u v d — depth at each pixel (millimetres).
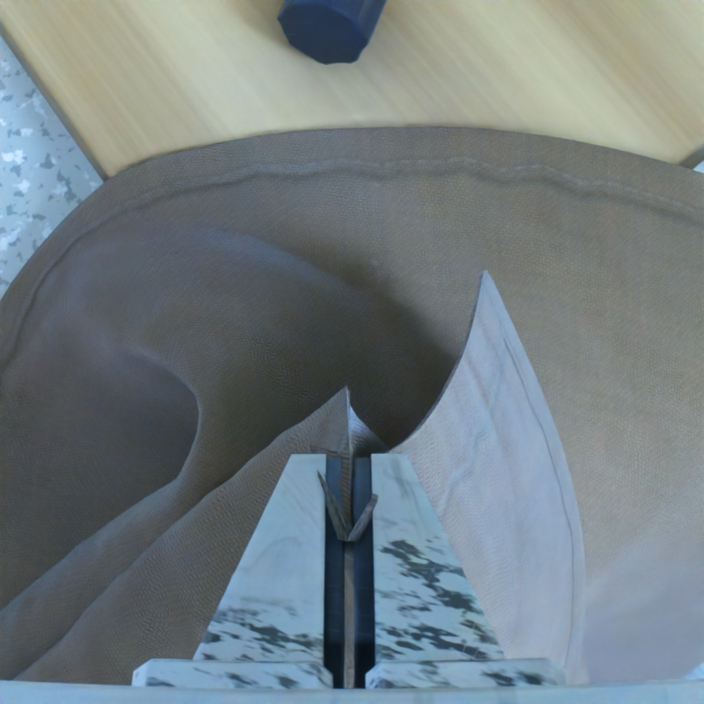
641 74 263
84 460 255
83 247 255
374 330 238
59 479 254
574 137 259
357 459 150
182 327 222
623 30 267
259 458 175
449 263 249
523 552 190
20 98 289
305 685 118
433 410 172
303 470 148
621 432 243
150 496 221
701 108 260
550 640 213
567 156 255
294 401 218
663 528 249
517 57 266
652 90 262
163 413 247
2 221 278
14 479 255
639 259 250
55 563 248
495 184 254
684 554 258
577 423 242
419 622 127
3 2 277
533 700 94
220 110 265
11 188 280
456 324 244
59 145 284
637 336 247
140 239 247
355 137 260
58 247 261
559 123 260
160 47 271
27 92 289
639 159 255
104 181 275
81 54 272
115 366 241
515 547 186
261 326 225
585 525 242
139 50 271
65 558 227
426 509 141
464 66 266
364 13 255
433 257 249
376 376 231
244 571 134
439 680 118
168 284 233
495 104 263
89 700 96
